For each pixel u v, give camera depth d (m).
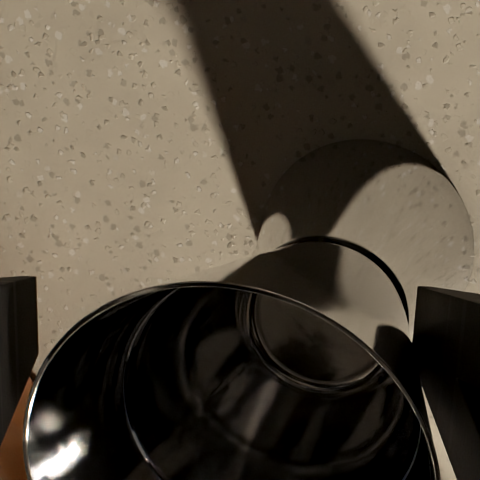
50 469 0.108
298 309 0.145
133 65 0.172
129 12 0.169
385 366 0.095
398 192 0.159
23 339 0.111
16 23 0.172
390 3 0.163
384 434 0.134
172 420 0.129
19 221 0.186
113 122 0.177
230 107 0.173
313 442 0.140
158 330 0.122
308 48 0.168
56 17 0.171
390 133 0.172
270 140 0.175
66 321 0.193
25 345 0.112
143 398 0.124
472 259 0.178
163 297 0.113
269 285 0.096
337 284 0.111
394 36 0.165
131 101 0.175
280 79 0.170
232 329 0.143
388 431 0.133
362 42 0.166
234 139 0.175
